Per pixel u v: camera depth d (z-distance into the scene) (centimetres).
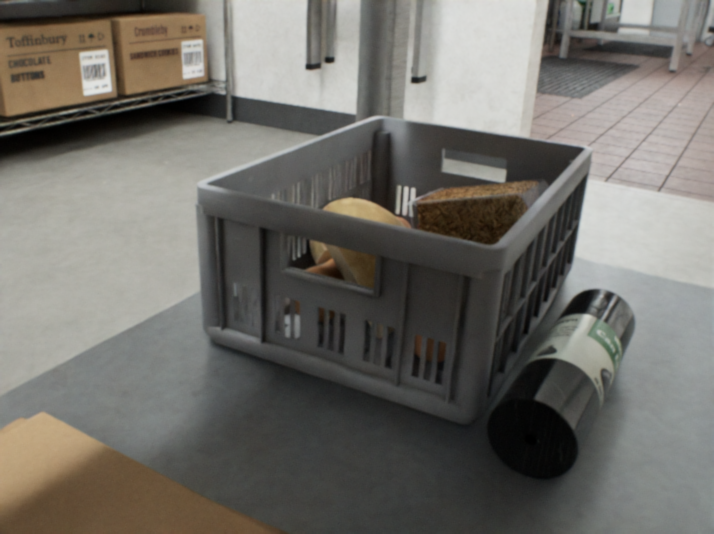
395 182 97.4
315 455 55.1
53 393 61.4
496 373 62.9
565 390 52.8
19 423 53.0
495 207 74.2
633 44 642.7
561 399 51.7
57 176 194.9
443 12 211.9
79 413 58.9
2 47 185.8
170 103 283.9
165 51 236.6
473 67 212.9
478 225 76.2
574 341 59.3
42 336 113.1
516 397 52.0
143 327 73.1
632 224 175.2
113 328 116.6
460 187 92.9
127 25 220.2
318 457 54.9
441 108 223.1
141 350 68.8
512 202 73.3
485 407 58.7
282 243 60.8
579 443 50.9
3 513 43.1
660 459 56.0
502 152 88.5
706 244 164.1
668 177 218.2
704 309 81.9
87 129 248.8
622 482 53.3
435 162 93.4
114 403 60.4
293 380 64.9
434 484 52.5
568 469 51.5
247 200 61.0
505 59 206.9
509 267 54.6
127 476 46.8
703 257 156.3
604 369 58.3
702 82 430.5
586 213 181.8
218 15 256.6
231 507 49.5
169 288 131.5
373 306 59.4
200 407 60.5
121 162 210.2
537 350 60.3
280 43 246.6
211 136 244.7
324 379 65.3
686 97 370.8
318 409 60.9
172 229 159.9
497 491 52.0
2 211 167.1
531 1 197.2
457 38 212.4
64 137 236.9
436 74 220.0
